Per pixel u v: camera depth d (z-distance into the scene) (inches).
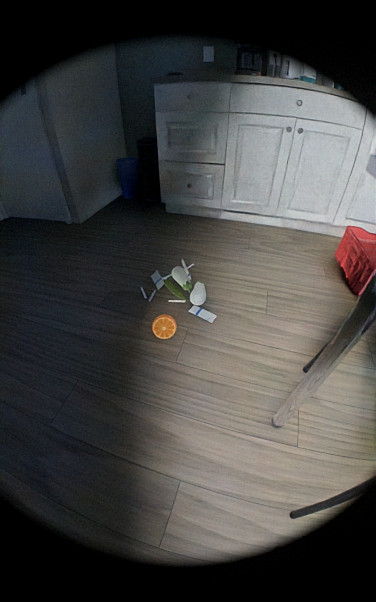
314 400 29.81
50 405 29.94
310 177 52.15
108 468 24.62
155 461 25.24
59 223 71.07
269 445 26.10
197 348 36.49
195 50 56.42
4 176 65.85
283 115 45.49
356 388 30.58
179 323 40.30
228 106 47.60
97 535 19.55
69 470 24.28
